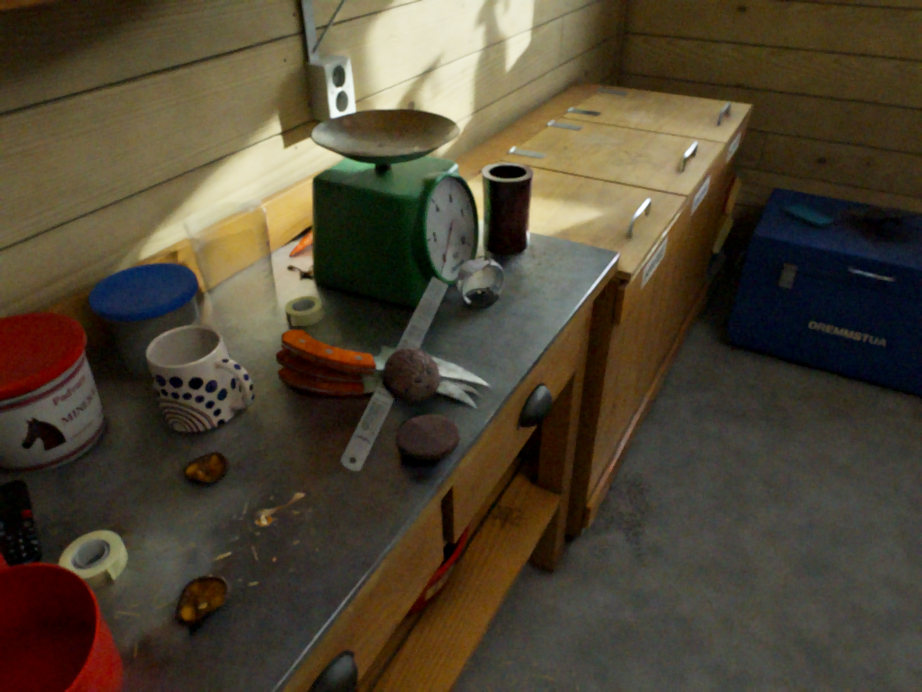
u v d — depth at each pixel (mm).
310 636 587
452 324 986
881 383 2177
